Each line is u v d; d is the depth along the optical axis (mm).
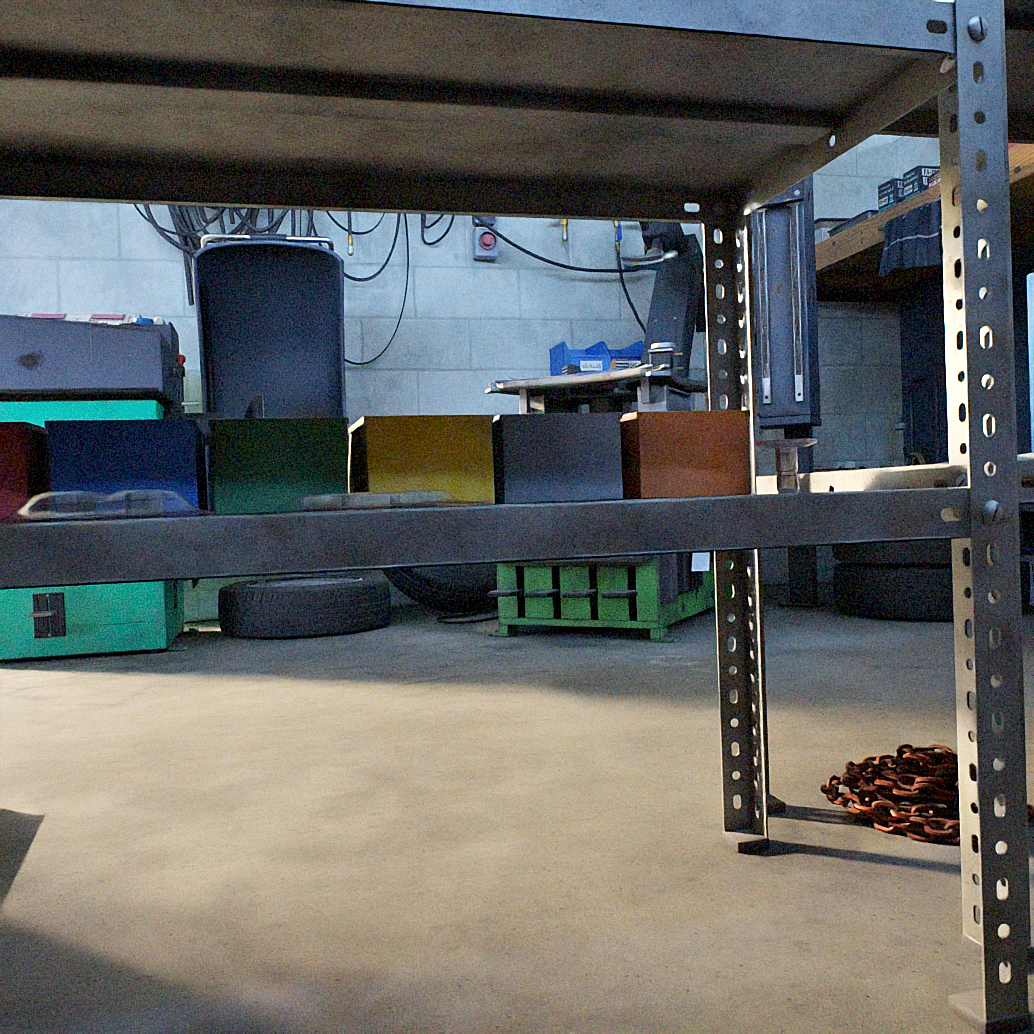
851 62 730
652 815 1140
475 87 748
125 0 603
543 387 2750
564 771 1338
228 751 1521
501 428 798
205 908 920
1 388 2468
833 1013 694
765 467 3926
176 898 947
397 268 3641
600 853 1024
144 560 527
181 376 2709
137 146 843
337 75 718
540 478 802
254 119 793
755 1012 699
